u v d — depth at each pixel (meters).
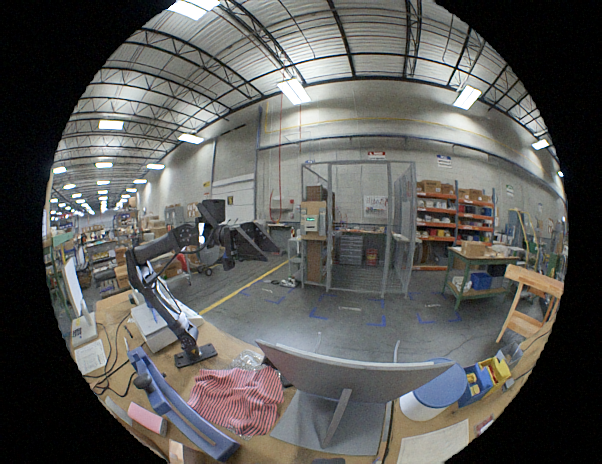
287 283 3.183
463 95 1.818
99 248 1.781
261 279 3.353
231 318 1.949
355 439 0.159
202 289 2.669
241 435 0.166
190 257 3.801
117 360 0.174
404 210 2.799
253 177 5.414
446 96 2.637
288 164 4.975
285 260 4.718
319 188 2.644
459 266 3.020
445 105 2.775
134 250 0.307
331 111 4.219
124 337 0.311
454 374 0.197
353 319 1.985
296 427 0.215
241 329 1.750
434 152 3.353
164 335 0.411
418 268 3.450
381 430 0.167
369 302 2.376
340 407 0.148
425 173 3.584
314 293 2.781
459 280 1.941
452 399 0.124
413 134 3.291
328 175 2.549
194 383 0.300
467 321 1.307
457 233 3.243
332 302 2.463
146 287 0.317
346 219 4.597
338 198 4.592
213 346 0.494
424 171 3.585
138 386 0.071
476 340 0.913
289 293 2.782
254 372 0.402
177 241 0.359
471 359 0.716
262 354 0.511
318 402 0.303
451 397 0.132
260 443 0.152
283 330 1.804
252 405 0.263
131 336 0.345
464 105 2.169
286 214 5.234
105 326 0.275
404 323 1.723
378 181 4.124
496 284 1.390
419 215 3.831
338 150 4.373
